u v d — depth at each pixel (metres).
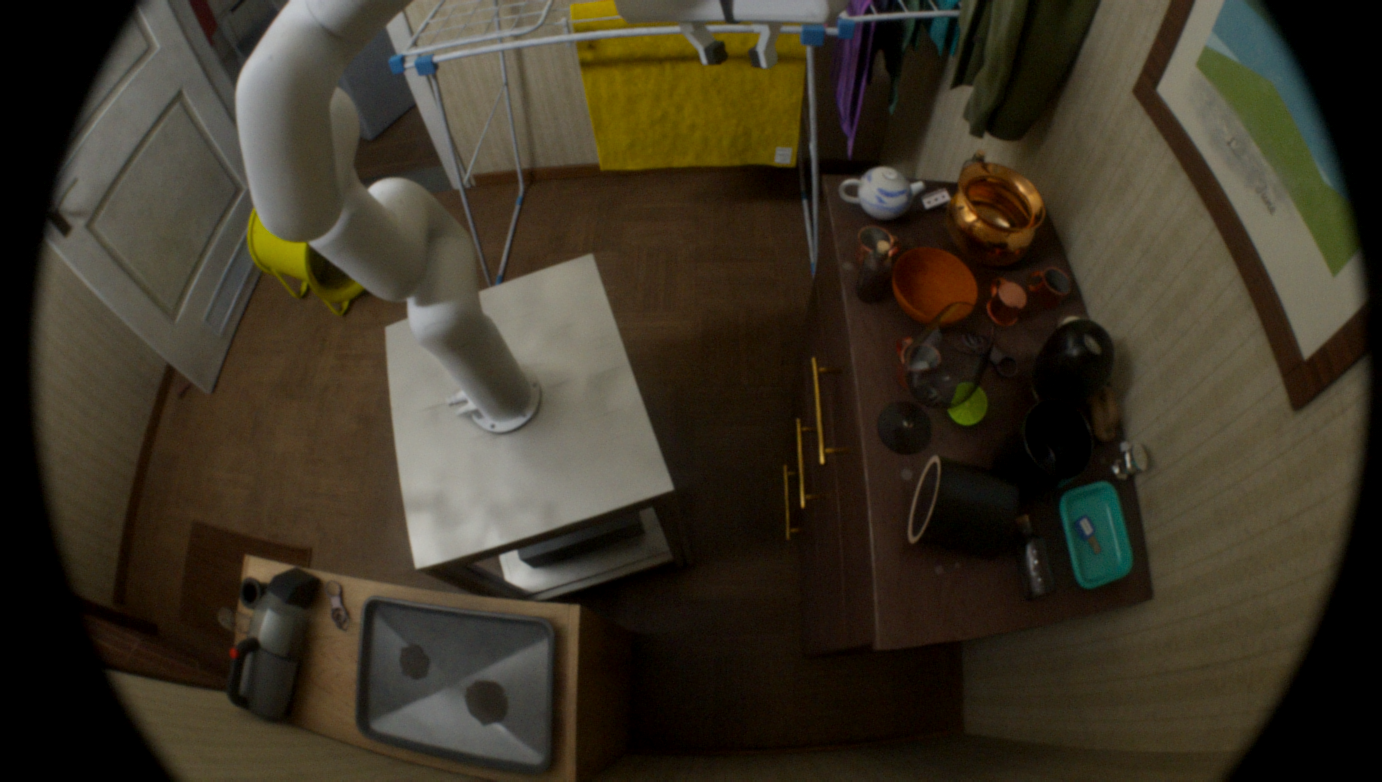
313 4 0.309
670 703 1.244
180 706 0.508
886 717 1.199
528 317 1.026
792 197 1.974
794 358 1.675
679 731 1.209
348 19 0.327
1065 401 0.610
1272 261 0.374
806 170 2.021
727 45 1.145
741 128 1.352
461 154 1.938
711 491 1.499
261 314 1.846
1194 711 0.425
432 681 0.773
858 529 0.757
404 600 0.817
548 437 0.916
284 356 1.747
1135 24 0.536
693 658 1.297
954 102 1.244
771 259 1.846
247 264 1.844
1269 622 0.345
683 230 1.914
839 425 0.902
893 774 0.781
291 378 1.702
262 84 0.294
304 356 1.742
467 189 2.069
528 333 1.010
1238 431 0.446
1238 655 0.380
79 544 1.100
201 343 1.609
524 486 0.878
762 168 2.020
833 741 1.180
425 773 0.658
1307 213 0.311
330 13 0.317
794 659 1.286
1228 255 0.455
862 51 1.154
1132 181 0.631
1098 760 0.539
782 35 1.118
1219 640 0.420
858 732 1.186
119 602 1.238
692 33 0.435
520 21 1.485
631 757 1.083
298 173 0.367
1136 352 0.658
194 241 1.526
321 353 1.745
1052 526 0.632
